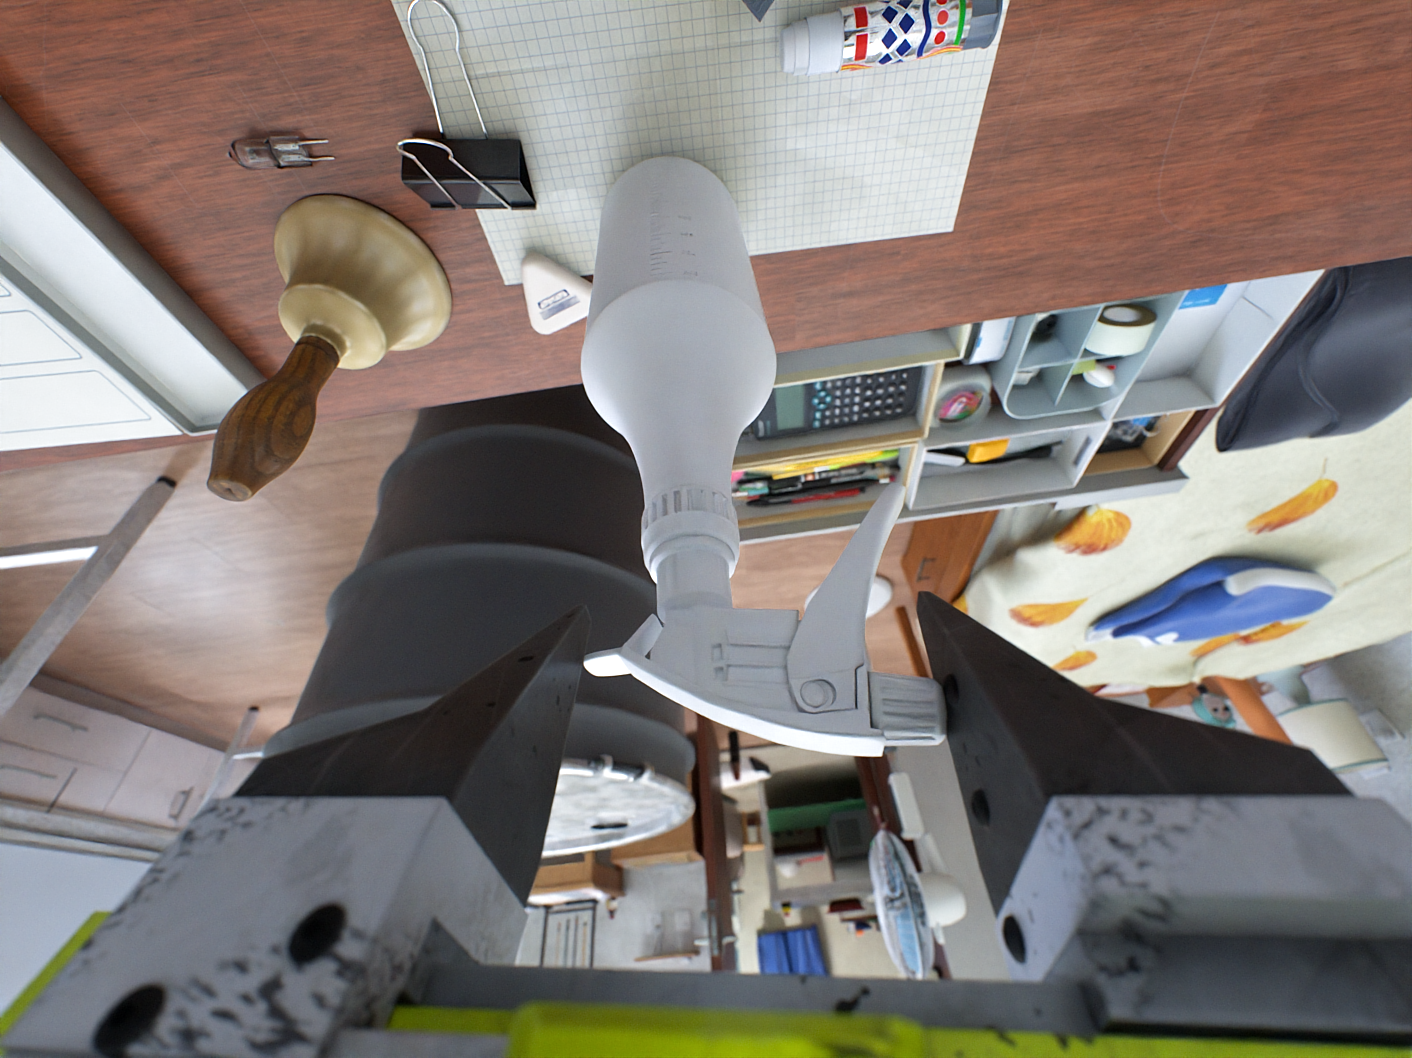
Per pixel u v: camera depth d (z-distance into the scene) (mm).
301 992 58
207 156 241
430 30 215
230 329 303
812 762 3891
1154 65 245
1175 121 263
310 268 246
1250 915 59
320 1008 57
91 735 2078
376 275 260
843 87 241
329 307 243
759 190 271
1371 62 251
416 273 276
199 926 65
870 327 337
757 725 114
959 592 1456
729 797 4525
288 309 243
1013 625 1199
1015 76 244
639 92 236
